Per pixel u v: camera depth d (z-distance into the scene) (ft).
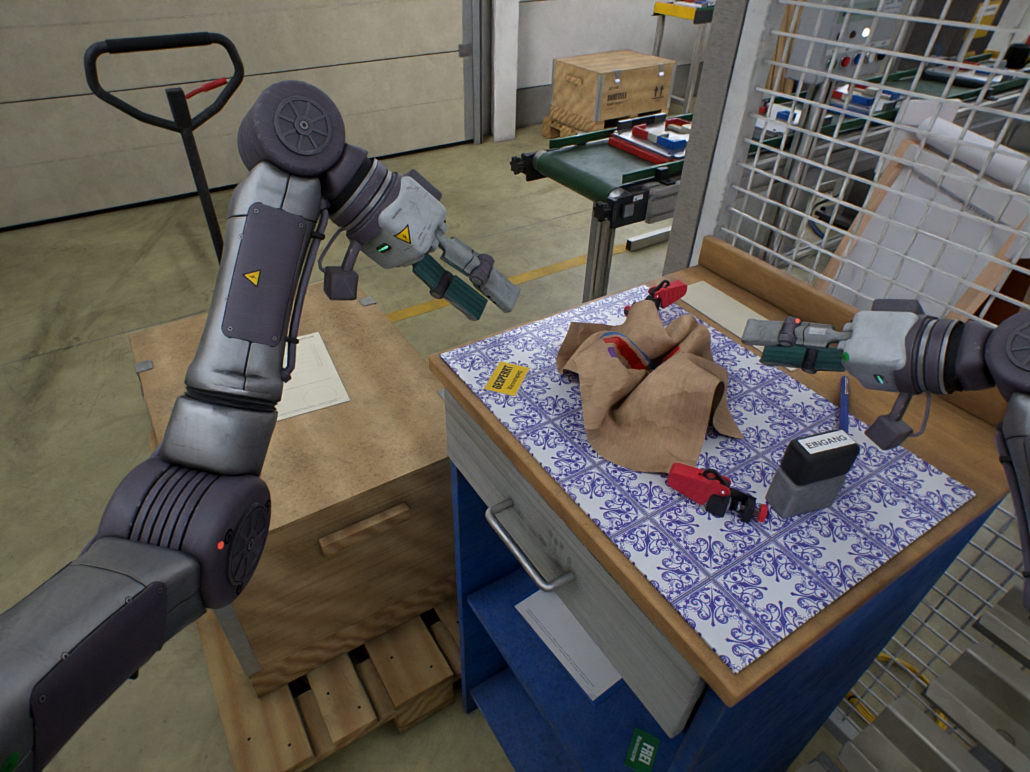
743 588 1.778
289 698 4.428
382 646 4.741
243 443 1.465
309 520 3.706
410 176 1.745
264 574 3.755
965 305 4.634
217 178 12.860
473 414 2.452
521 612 3.682
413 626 4.872
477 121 15.171
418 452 4.085
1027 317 1.509
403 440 4.173
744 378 2.545
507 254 10.835
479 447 2.549
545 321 2.873
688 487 1.958
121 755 4.563
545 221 11.917
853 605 1.752
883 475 2.124
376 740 4.647
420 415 4.371
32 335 8.844
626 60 14.789
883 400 2.455
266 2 11.632
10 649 0.951
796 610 1.723
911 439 2.280
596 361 2.141
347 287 1.691
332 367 4.794
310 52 12.486
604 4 15.931
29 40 10.223
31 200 11.394
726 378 2.463
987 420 2.344
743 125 3.316
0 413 7.527
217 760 4.535
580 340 2.601
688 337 2.367
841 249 6.014
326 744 4.256
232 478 1.454
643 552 1.876
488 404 2.412
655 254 10.869
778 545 1.895
